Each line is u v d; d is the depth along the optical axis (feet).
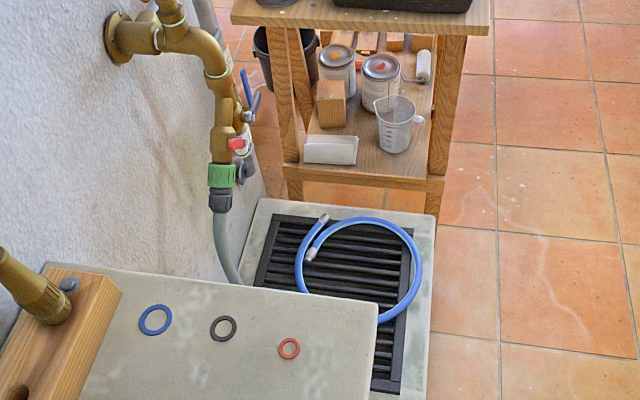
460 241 4.855
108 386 1.481
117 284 1.672
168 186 2.589
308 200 5.266
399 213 3.922
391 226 3.758
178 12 1.867
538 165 5.300
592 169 5.218
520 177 5.230
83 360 1.470
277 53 3.678
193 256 2.969
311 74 6.078
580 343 4.219
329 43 5.445
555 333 4.284
